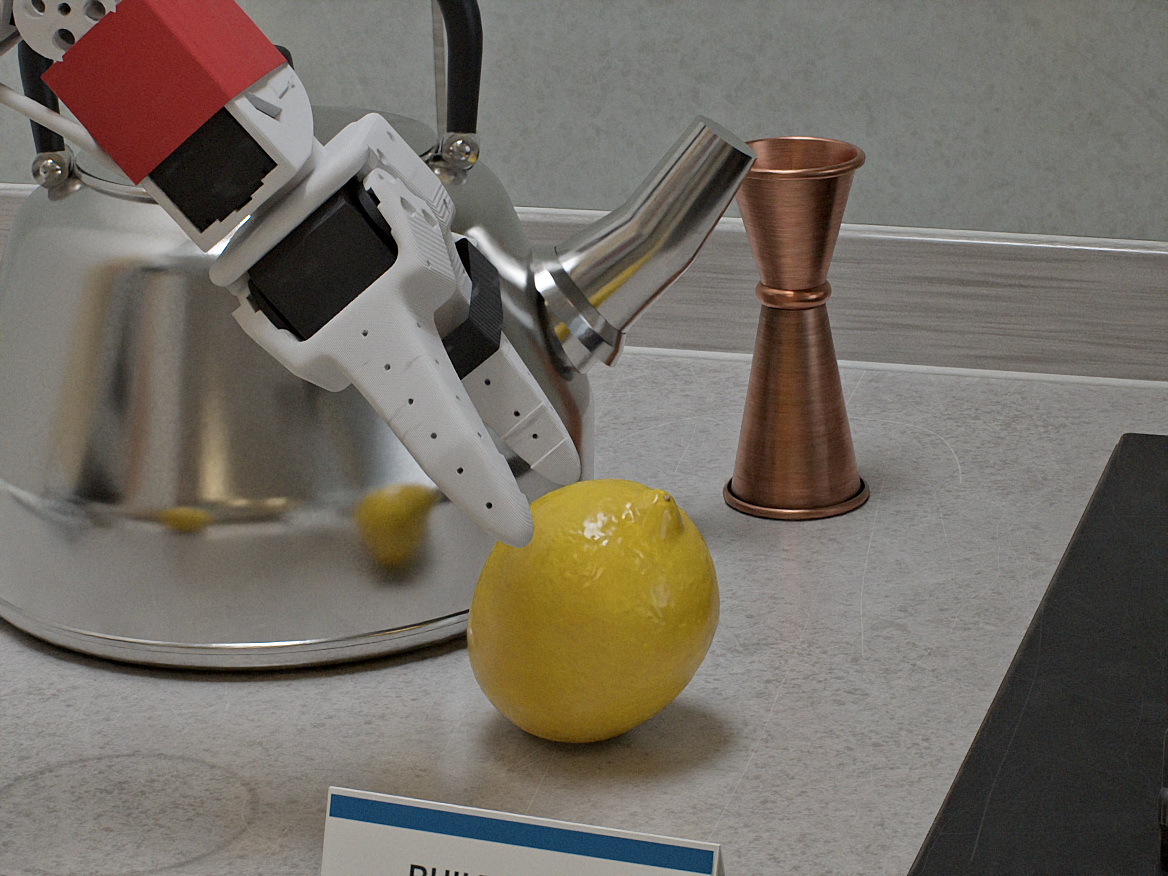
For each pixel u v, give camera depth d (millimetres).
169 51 686
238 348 852
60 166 909
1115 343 1089
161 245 859
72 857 767
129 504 856
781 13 1095
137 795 800
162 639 867
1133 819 749
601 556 783
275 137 695
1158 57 1057
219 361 852
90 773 814
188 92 688
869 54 1090
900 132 1095
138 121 691
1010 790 768
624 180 1134
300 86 733
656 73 1117
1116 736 795
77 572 871
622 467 1029
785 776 799
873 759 807
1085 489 994
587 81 1126
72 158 918
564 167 1140
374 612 868
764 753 813
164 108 689
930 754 808
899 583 923
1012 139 1083
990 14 1071
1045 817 752
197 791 802
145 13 685
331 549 857
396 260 698
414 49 1143
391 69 1149
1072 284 1087
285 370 853
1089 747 790
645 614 782
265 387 852
